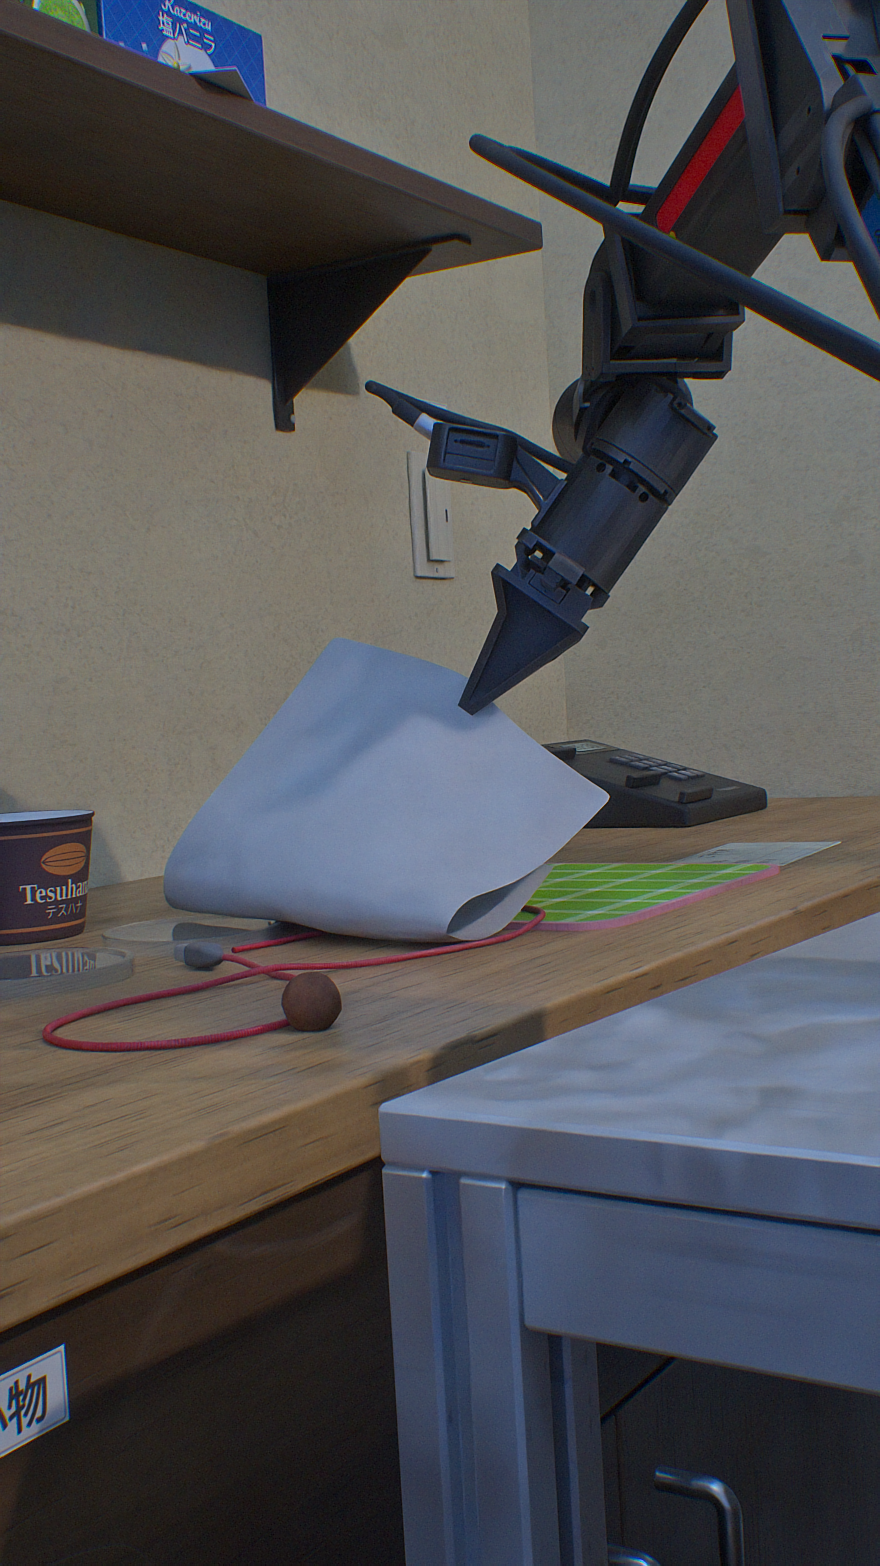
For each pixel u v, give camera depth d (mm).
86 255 1277
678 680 1839
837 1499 994
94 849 1271
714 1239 397
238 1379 533
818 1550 966
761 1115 414
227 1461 528
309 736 983
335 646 1025
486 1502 437
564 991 720
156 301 1343
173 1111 546
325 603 1527
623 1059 485
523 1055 498
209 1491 520
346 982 775
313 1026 662
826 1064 464
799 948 662
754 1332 393
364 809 930
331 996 663
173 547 1354
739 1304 395
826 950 653
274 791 964
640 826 1503
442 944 875
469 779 946
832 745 1755
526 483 946
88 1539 476
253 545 1440
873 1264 376
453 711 965
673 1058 482
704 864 1141
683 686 1836
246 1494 535
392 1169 447
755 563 1784
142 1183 486
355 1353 587
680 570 1828
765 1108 421
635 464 929
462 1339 447
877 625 1722
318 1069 596
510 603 953
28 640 1219
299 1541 558
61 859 973
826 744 1759
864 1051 477
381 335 1612
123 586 1304
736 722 1808
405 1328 448
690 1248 401
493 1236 430
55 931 977
